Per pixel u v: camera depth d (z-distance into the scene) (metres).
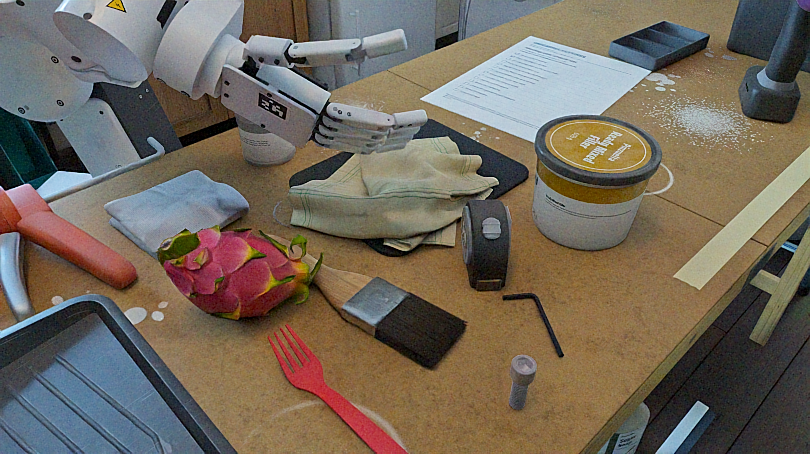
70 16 0.460
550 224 0.600
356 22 2.048
